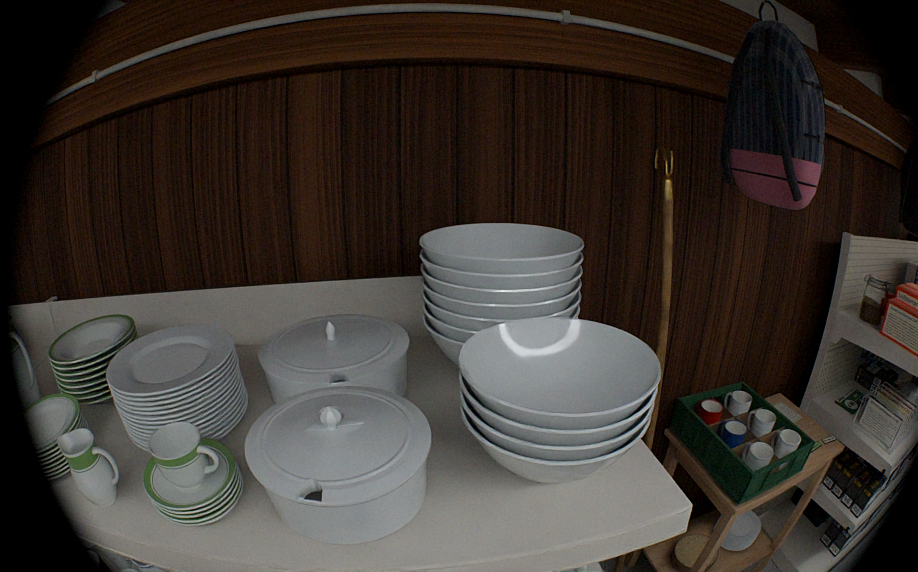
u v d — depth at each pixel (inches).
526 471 16.70
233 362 22.15
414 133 33.80
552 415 14.83
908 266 44.08
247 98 29.88
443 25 29.09
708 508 60.14
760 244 43.96
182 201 31.29
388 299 33.75
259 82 29.67
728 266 43.84
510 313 23.72
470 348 20.36
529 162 36.28
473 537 16.03
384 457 15.80
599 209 38.79
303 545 14.71
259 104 30.32
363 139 33.17
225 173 31.53
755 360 49.92
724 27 32.34
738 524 50.18
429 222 36.42
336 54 28.35
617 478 19.16
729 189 40.78
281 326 32.76
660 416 48.86
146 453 17.94
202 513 13.64
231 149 31.00
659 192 39.36
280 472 14.36
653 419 40.68
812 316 50.57
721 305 45.36
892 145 42.40
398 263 37.04
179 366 20.34
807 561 41.94
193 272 33.48
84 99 23.02
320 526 14.14
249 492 17.21
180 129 29.17
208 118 29.57
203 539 13.55
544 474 16.41
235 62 26.64
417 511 16.82
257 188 32.60
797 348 51.80
